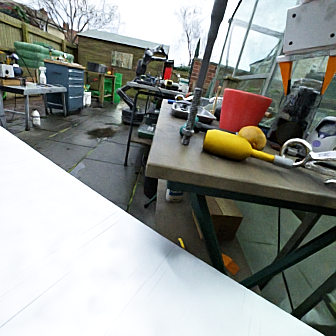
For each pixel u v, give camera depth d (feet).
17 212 0.777
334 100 1.951
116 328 0.487
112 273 0.631
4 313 0.457
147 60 8.757
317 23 0.903
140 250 0.747
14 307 0.474
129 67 32.103
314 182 0.753
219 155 0.784
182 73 34.074
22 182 0.971
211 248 0.922
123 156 6.490
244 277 1.909
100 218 0.862
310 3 0.889
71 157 5.613
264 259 3.418
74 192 0.995
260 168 0.765
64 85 9.074
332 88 2.258
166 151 0.709
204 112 2.024
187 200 3.068
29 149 1.333
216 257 0.954
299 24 0.960
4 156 1.169
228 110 1.209
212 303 0.604
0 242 0.634
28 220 0.753
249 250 3.565
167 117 1.440
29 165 1.138
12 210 0.781
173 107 1.562
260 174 0.698
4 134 1.482
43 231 0.722
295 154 1.135
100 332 0.470
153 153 0.661
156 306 0.562
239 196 0.751
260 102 1.101
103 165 5.573
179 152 0.730
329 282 1.732
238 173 0.657
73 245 0.697
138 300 0.567
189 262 0.741
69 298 0.528
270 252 3.620
